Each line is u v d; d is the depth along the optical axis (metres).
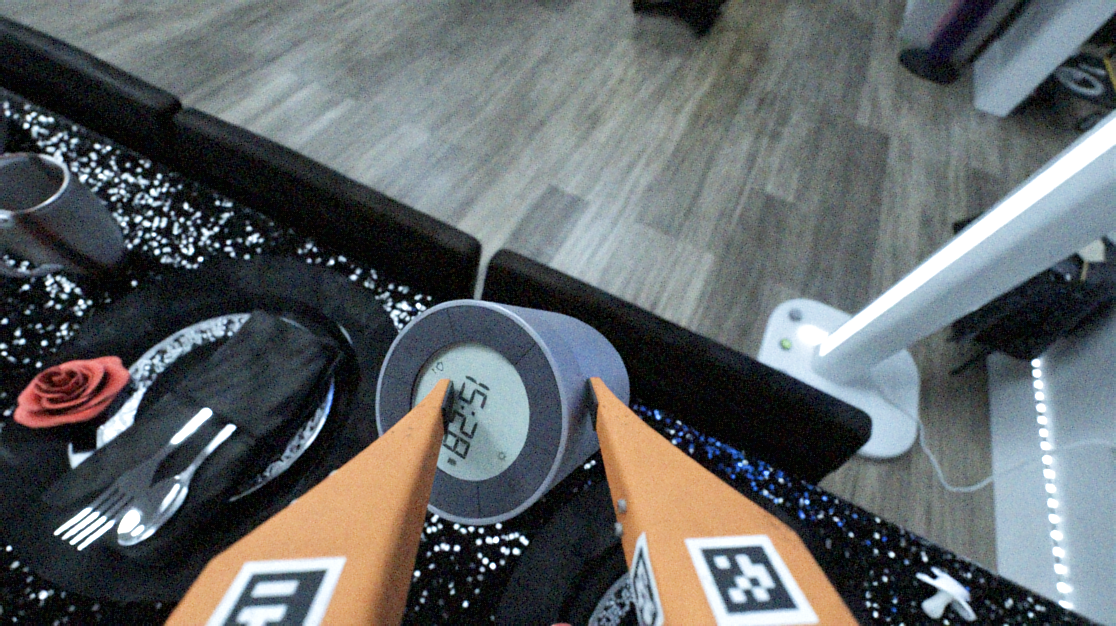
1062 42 2.026
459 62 2.023
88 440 0.384
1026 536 1.122
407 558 0.097
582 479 0.422
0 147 0.518
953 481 1.262
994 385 1.422
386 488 0.102
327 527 0.090
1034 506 1.136
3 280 0.457
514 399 0.151
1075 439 1.130
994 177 2.037
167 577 0.333
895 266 1.673
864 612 0.372
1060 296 1.140
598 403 0.145
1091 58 2.428
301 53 1.926
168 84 1.731
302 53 1.926
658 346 0.466
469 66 2.016
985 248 0.845
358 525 0.091
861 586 0.401
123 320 0.432
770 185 1.830
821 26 2.615
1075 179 0.712
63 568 0.328
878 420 1.280
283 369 0.398
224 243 0.509
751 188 1.807
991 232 0.844
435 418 0.133
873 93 2.294
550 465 0.141
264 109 1.721
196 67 1.801
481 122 1.827
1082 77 2.256
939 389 1.415
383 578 0.082
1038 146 2.214
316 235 0.567
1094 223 0.719
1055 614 0.407
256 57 1.877
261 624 0.072
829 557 0.391
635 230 1.617
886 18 2.771
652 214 1.668
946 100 2.342
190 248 0.501
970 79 2.490
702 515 0.097
